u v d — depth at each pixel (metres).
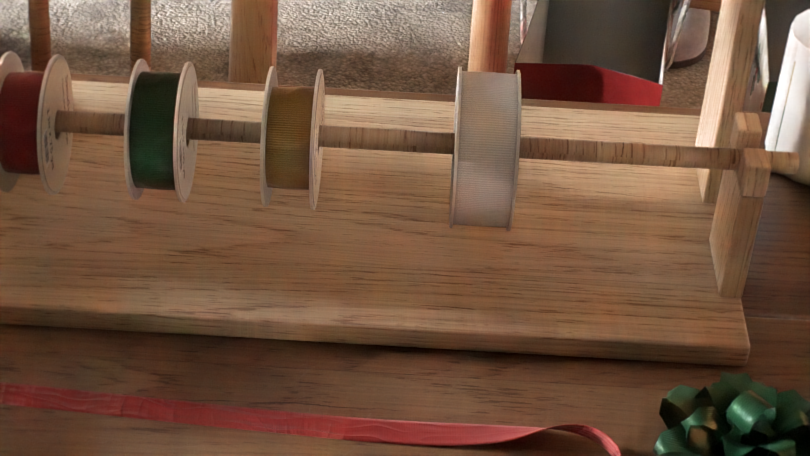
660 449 0.704
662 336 0.768
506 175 0.734
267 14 0.987
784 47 1.239
